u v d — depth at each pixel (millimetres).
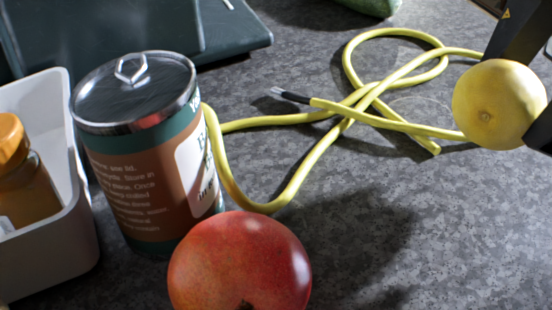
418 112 426
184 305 223
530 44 341
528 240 336
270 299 229
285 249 240
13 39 326
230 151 380
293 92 421
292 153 382
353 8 538
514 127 303
